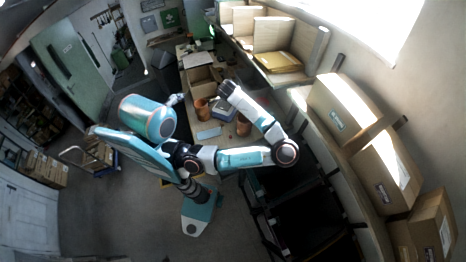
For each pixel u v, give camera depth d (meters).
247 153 0.514
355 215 0.617
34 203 0.803
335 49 0.490
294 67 0.644
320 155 0.845
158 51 1.849
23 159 1.137
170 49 2.409
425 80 0.192
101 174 1.526
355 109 0.344
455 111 0.117
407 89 0.265
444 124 0.161
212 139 0.963
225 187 1.676
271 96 1.171
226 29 0.914
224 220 1.481
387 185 0.257
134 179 1.685
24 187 0.687
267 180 1.476
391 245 0.233
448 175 0.150
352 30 0.390
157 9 1.673
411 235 0.172
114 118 2.243
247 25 0.801
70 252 0.951
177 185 0.830
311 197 0.963
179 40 2.331
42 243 0.635
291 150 0.473
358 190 0.341
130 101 0.439
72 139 2.005
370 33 0.362
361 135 0.412
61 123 2.039
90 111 1.769
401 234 0.206
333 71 0.517
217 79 1.067
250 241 1.360
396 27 1.321
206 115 0.999
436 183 0.194
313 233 0.823
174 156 0.547
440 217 0.109
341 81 0.409
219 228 1.434
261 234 1.333
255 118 0.511
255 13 0.738
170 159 0.543
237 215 1.511
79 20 1.318
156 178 1.709
